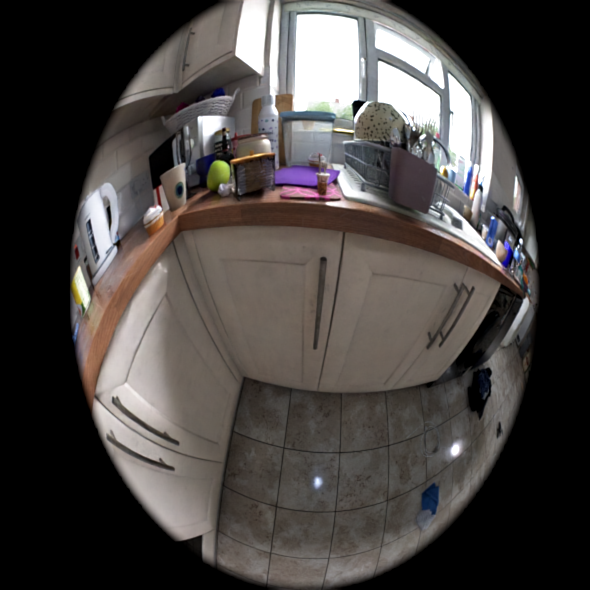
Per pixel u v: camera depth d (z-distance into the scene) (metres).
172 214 0.311
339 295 0.400
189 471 0.242
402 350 0.525
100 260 0.131
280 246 0.345
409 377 0.656
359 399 0.867
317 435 0.736
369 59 0.397
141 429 0.124
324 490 0.513
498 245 0.283
